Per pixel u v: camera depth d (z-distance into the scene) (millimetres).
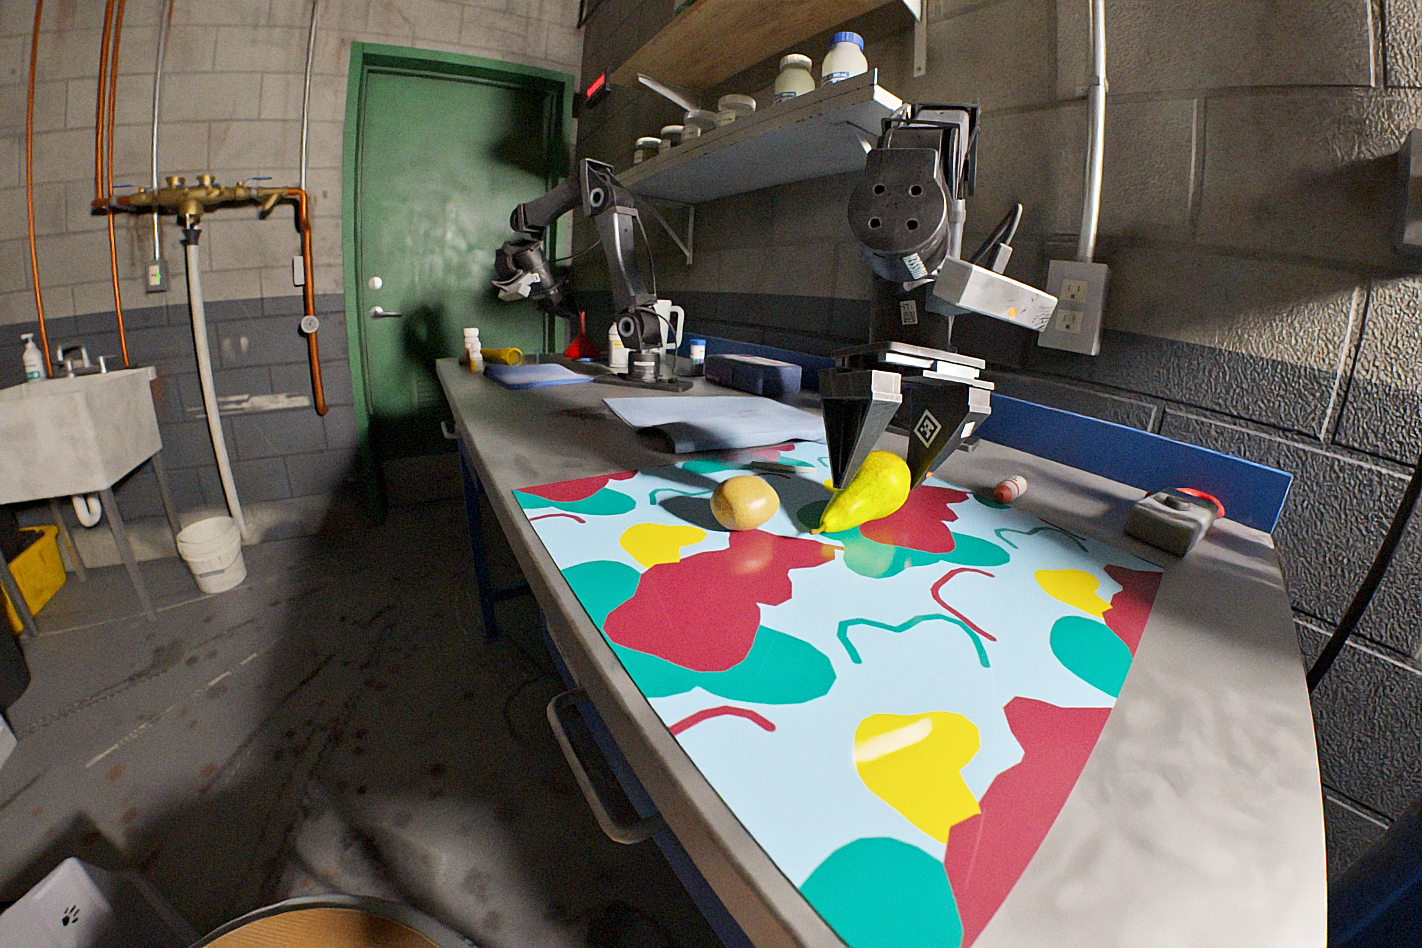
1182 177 395
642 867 765
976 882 109
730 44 899
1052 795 136
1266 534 353
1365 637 260
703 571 297
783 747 169
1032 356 610
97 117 848
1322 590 306
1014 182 582
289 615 1312
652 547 322
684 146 863
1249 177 330
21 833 366
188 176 1173
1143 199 441
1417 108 160
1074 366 559
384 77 1580
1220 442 408
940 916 101
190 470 1448
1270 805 103
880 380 297
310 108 1359
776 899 111
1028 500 440
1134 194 449
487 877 697
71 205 923
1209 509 344
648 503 392
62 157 847
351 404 1805
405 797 826
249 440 1578
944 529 369
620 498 398
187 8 939
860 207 263
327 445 1784
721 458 516
